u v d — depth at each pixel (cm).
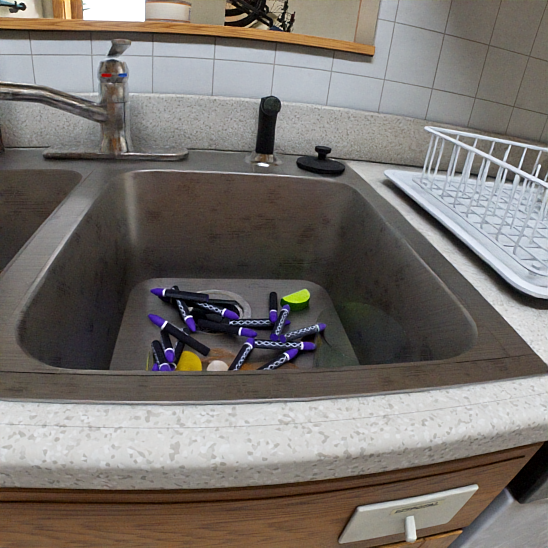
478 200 52.4
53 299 30.8
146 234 60.0
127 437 18.5
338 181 59.9
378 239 49.1
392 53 65.5
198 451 18.5
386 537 32.3
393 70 67.2
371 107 70.6
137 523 23.9
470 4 61.8
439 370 24.9
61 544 24.8
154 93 63.5
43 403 19.3
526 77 70.5
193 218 60.4
